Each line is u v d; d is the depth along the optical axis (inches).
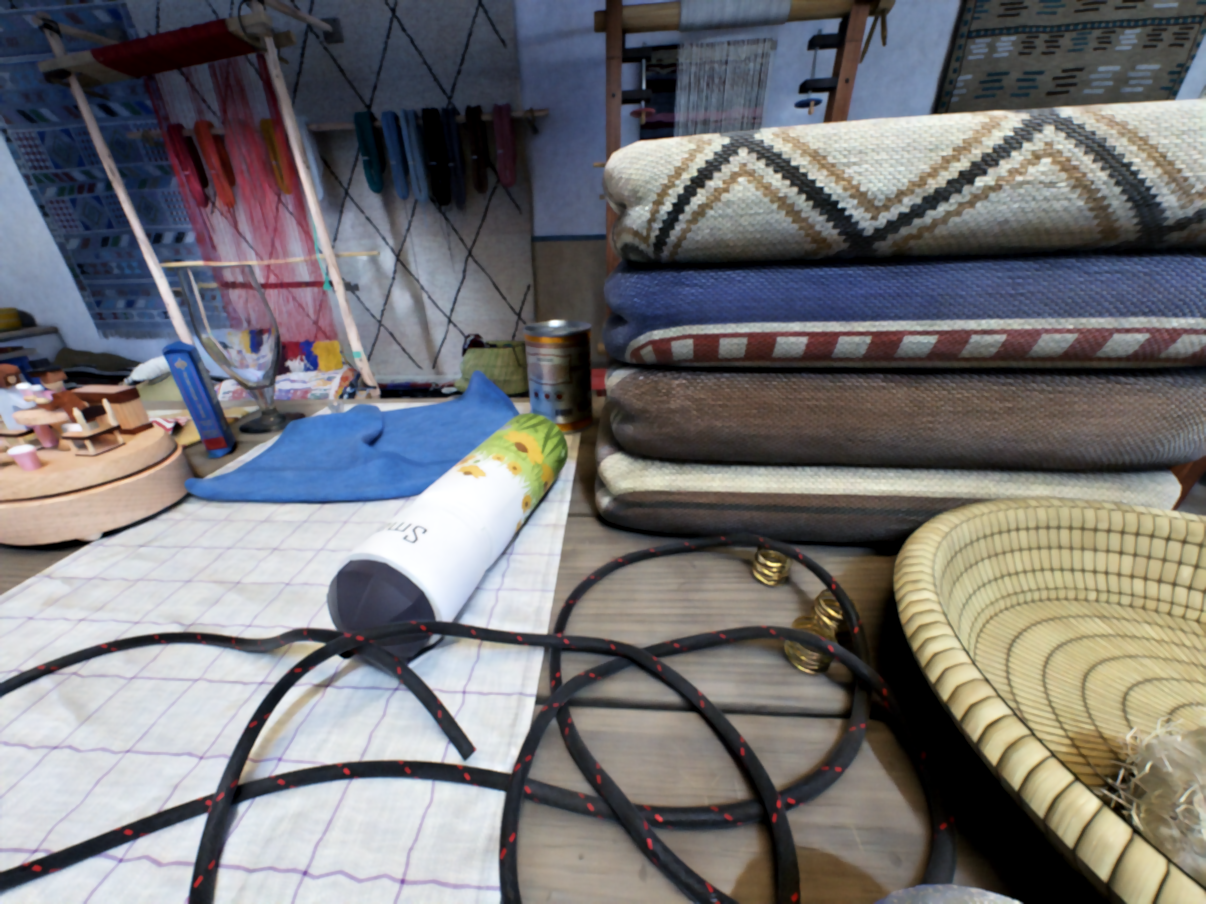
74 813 6.56
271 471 16.31
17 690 8.46
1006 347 8.92
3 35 101.39
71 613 10.28
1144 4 85.97
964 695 5.73
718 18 71.40
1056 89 92.09
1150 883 4.04
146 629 9.77
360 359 98.98
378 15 94.46
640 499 11.40
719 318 9.34
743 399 9.98
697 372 10.45
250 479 15.78
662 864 5.58
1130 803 5.83
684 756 7.04
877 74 94.20
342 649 7.03
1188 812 5.00
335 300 122.53
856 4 69.33
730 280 9.24
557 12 93.36
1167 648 8.17
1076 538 9.42
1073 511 9.41
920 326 8.87
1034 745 5.07
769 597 10.08
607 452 12.10
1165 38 87.72
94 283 125.97
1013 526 9.43
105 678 8.66
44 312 132.20
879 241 8.52
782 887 5.24
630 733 7.40
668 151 8.43
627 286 9.86
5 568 11.95
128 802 6.67
